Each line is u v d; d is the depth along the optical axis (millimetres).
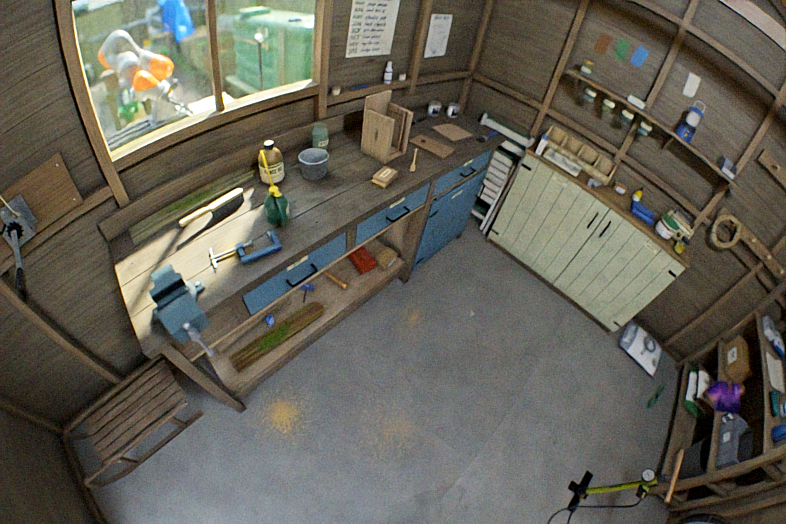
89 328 878
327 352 1621
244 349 1328
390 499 1154
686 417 1415
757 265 1163
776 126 799
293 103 1217
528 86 1866
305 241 961
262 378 1296
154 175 886
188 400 1247
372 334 1745
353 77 1374
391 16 1258
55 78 389
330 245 1101
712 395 1190
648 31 1132
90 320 872
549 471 1310
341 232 1052
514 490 1234
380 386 1546
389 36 1345
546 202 1863
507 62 1864
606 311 1898
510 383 1661
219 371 1235
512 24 1673
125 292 693
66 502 477
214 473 1045
